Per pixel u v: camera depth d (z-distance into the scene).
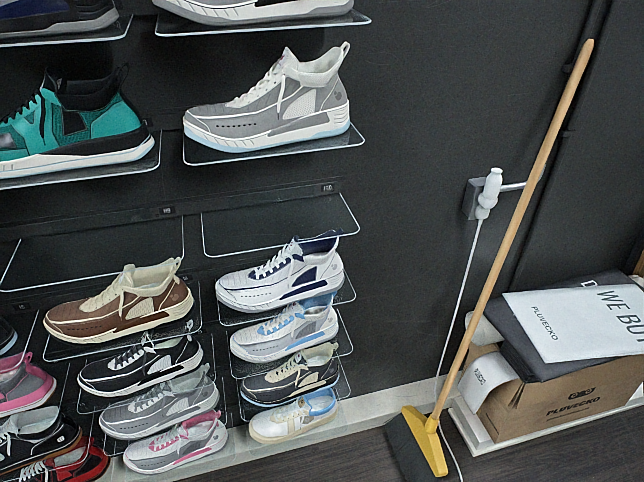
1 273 0.945
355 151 0.998
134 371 1.031
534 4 0.902
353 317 1.347
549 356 1.176
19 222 0.885
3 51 0.711
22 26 0.577
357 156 1.007
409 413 1.459
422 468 1.376
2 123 0.672
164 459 1.274
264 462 1.502
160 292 0.909
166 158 0.890
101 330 0.910
